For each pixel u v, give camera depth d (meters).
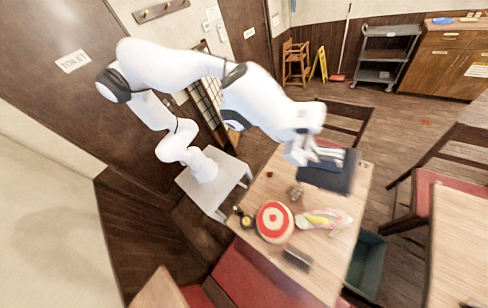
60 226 0.472
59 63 0.665
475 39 1.044
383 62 1.936
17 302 0.234
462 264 0.369
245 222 0.660
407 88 1.672
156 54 0.298
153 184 1.370
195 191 0.854
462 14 1.167
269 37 2.056
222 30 1.395
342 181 0.382
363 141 1.523
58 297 0.298
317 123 0.242
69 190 0.676
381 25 1.665
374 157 1.368
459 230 0.422
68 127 0.778
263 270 0.740
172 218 1.584
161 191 1.468
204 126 1.651
